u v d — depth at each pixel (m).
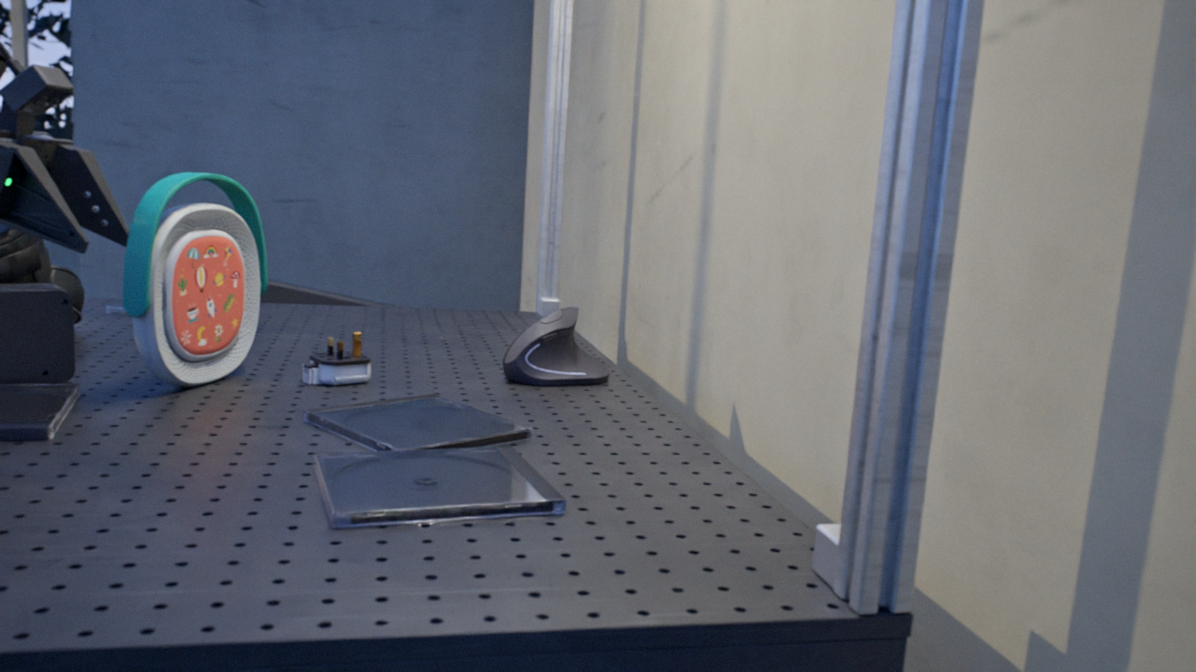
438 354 1.132
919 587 0.653
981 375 0.591
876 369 0.480
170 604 0.459
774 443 0.906
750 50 0.994
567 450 0.763
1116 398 0.480
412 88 4.075
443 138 4.136
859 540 0.492
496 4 4.082
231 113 3.953
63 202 0.847
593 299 1.743
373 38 4.010
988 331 0.585
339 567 0.513
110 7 3.799
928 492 0.645
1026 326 0.550
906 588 0.495
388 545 0.547
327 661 0.437
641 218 1.417
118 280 3.980
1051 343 0.529
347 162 4.076
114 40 3.822
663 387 1.280
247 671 0.431
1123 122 0.480
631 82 1.499
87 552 0.512
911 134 0.453
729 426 1.027
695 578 0.528
